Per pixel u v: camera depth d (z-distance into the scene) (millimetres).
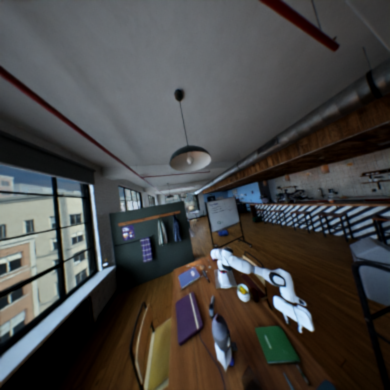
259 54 821
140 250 2243
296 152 2059
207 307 898
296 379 496
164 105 1095
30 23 533
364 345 911
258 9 615
